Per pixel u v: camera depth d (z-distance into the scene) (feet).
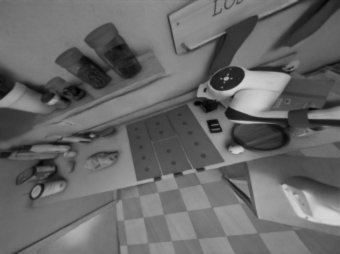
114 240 4.250
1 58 1.008
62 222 2.990
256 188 1.652
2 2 0.727
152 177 1.996
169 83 1.868
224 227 3.438
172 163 1.989
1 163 2.579
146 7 0.913
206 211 3.743
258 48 1.603
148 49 1.244
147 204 4.425
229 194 3.743
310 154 3.528
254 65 1.945
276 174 1.648
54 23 0.875
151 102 2.295
